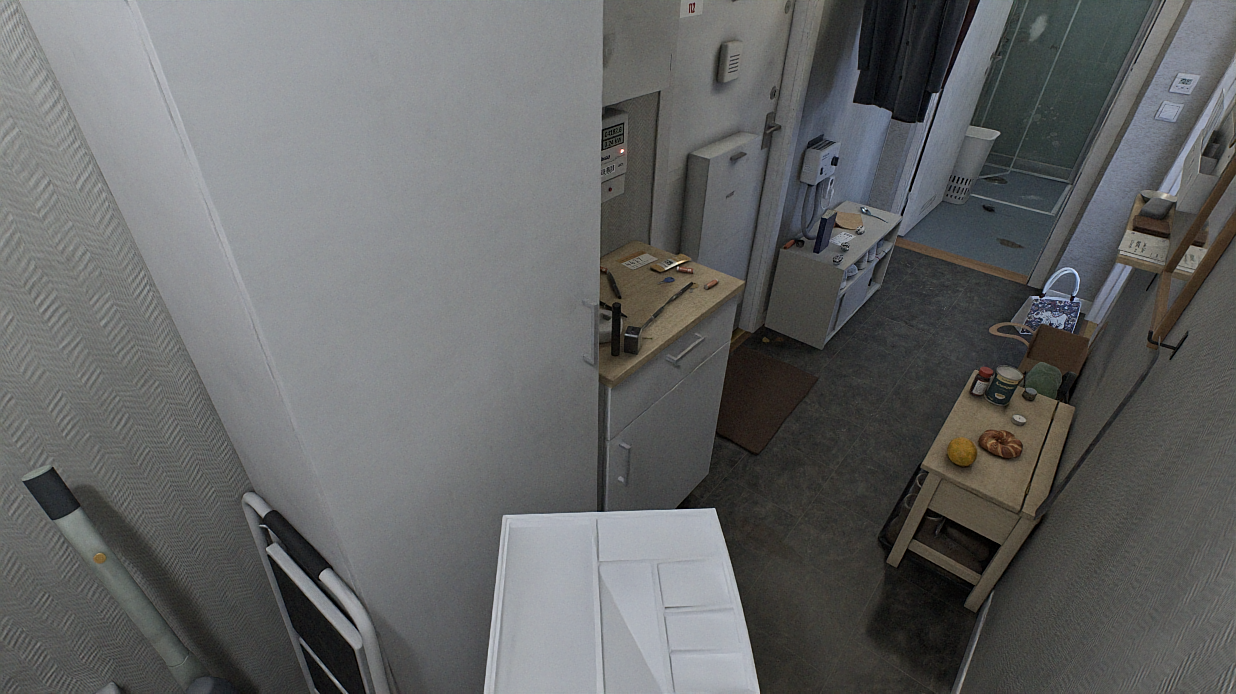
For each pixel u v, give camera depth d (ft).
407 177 2.448
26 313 2.715
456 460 3.393
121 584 3.126
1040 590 4.301
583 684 2.648
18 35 2.364
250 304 2.162
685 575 3.093
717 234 7.633
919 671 5.704
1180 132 9.147
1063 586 3.780
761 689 5.535
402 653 3.718
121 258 2.910
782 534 6.912
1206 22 8.490
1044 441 6.165
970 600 6.164
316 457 2.641
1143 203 6.992
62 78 2.410
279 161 2.044
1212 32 8.496
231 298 2.262
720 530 3.259
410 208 2.516
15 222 2.568
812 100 8.415
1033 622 4.057
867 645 5.893
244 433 3.289
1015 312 10.938
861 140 10.709
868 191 12.296
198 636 4.080
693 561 3.115
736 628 2.861
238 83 1.863
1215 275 3.894
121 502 3.352
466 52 2.433
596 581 3.009
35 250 2.654
